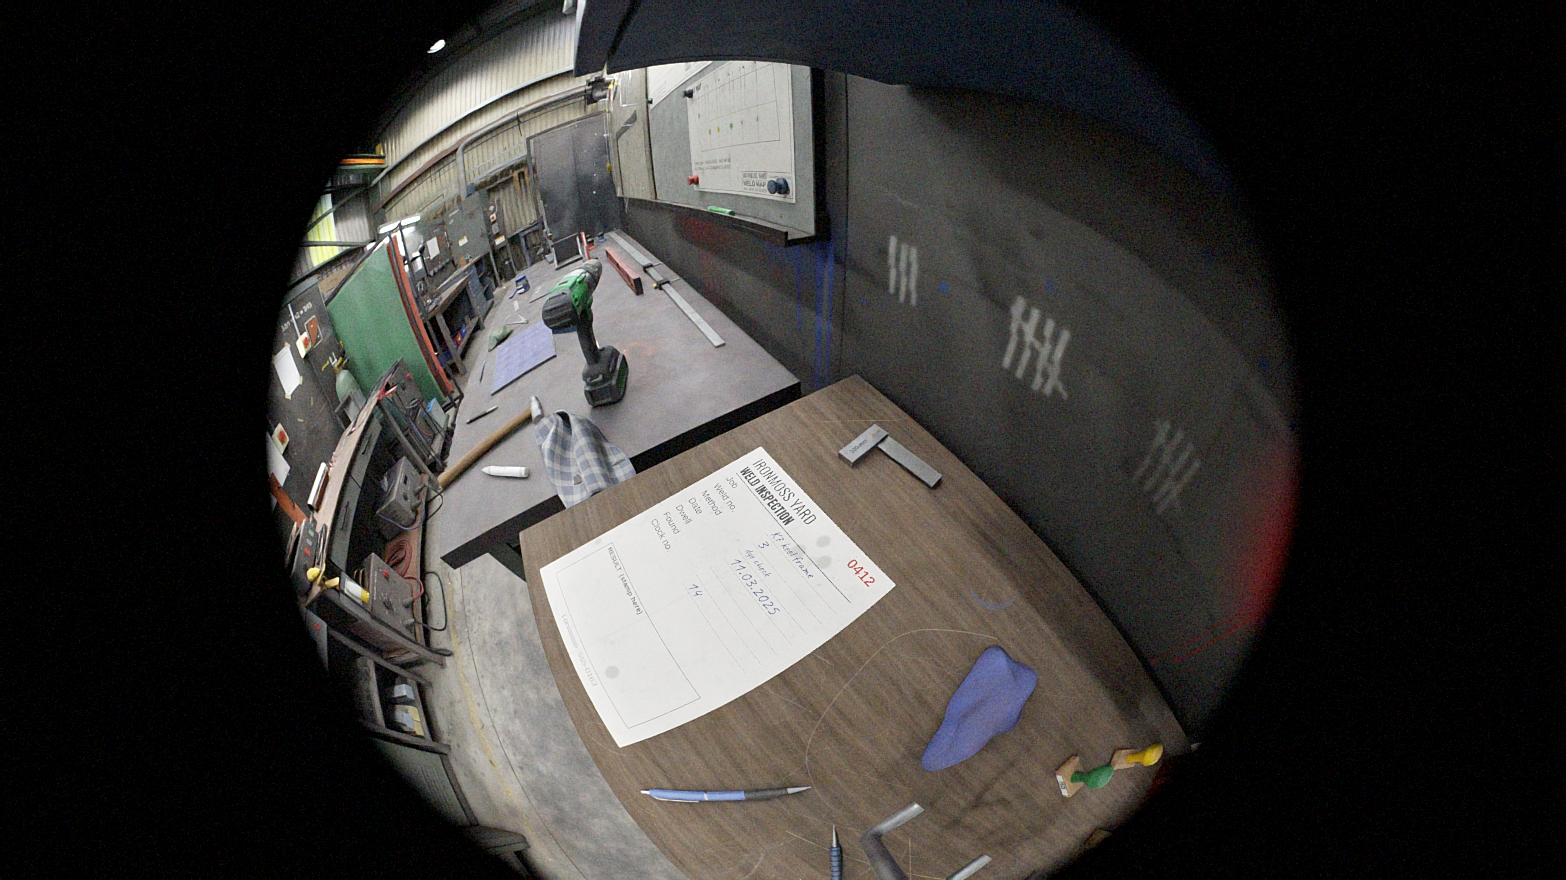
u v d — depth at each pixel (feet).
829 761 0.564
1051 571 0.873
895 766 0.525
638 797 0.420
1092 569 0.803
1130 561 0.632
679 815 0.395
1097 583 0.779
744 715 0.675
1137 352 0.508
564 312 1.217
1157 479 0.518
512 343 2.472
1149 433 0.530
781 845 0.332
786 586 0.952
